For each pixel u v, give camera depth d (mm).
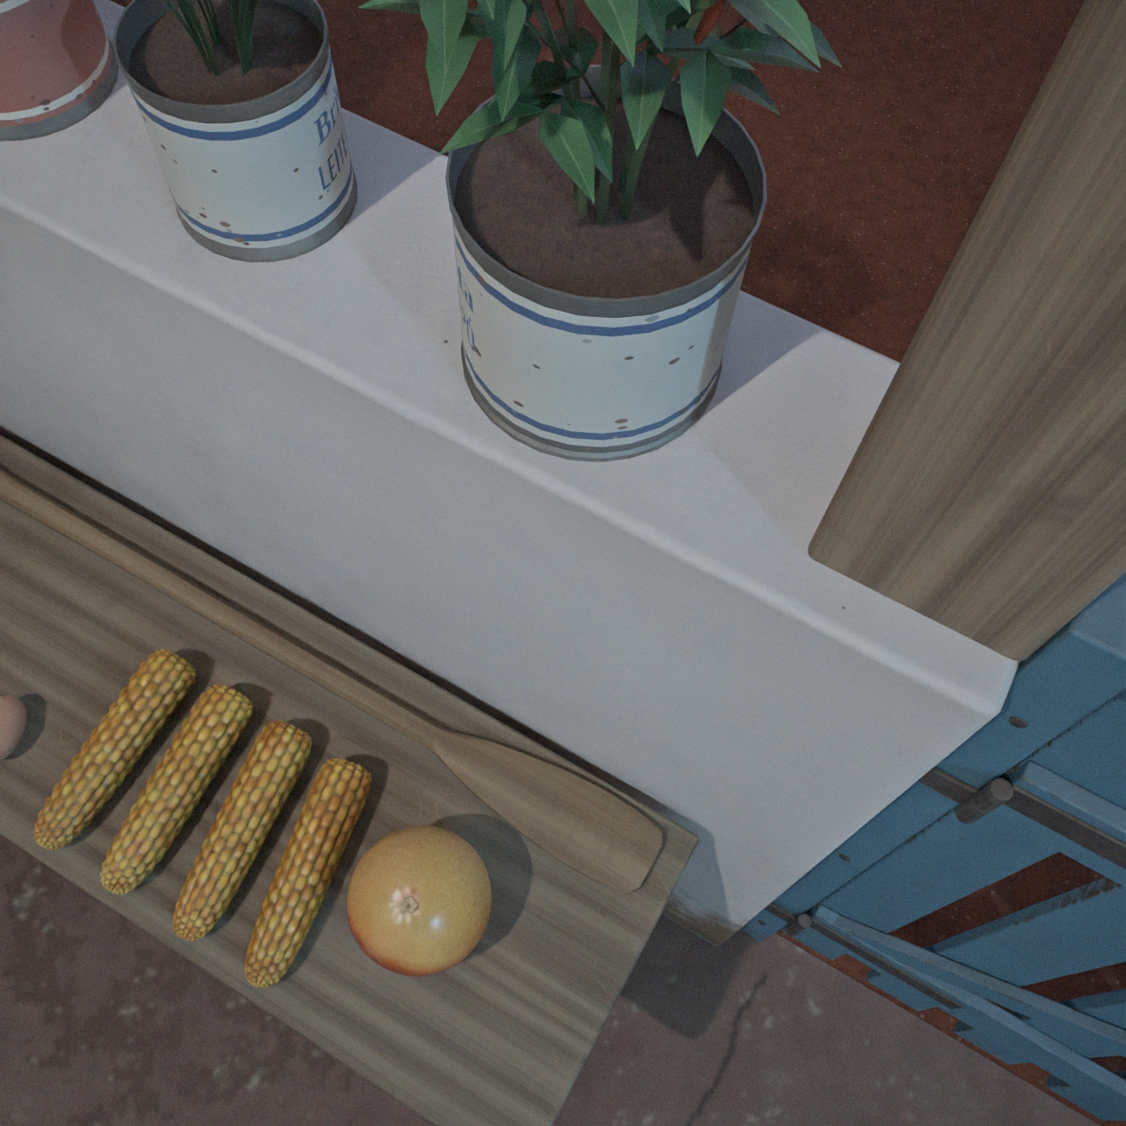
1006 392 395
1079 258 336
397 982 832
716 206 511
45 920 1271
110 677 936
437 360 608
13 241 689
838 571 549
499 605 754
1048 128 308
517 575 694
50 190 656
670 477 577
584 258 498
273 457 755
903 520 487
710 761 782
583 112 421
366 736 919
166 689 892
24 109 658
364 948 773
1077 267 339
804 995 1259
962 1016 1077
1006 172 327
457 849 793
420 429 599
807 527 566
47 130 674
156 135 573
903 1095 1215
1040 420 397
